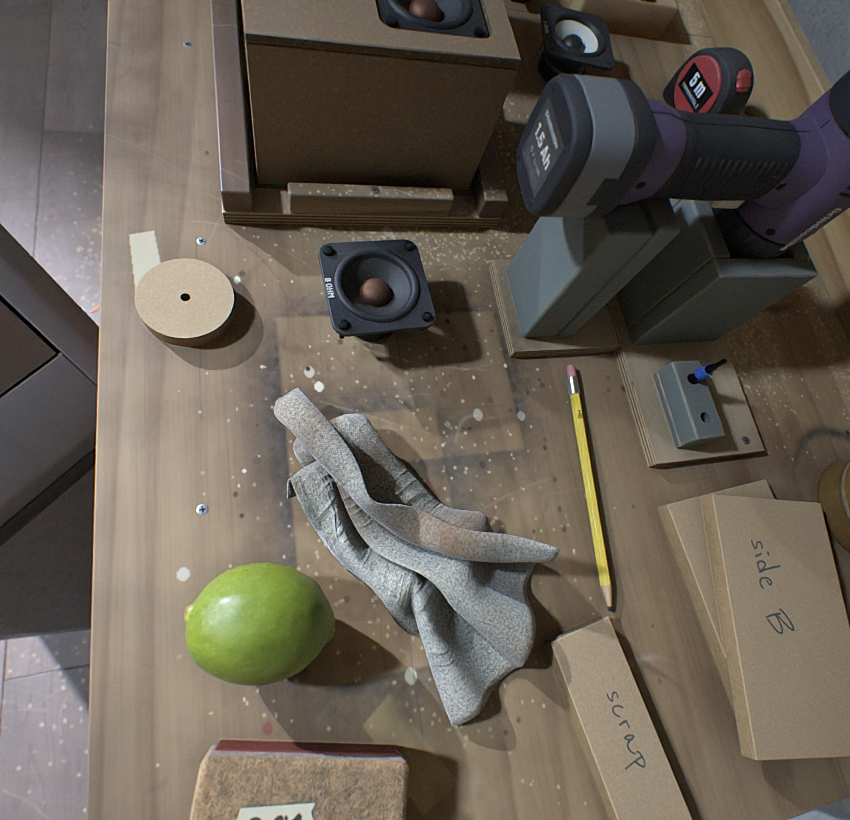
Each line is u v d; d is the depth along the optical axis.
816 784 0.341
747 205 0.317
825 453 0.435
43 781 0.923
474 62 0.315
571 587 0.347
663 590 0.361
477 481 0.356
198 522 0.308
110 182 0.367
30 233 1.244
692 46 0.586
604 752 0.306
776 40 0.527
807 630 0.349
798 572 0.363
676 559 0.371
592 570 0.354
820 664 0.343
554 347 0.395
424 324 0.342
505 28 0.326
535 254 0.360
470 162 0.392
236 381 0.341
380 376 0.365
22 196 1.270
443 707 0.305
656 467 0.393
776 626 0.345
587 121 0.227
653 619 0.352
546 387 0.394
